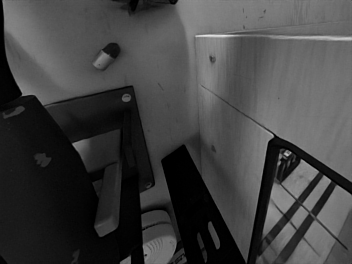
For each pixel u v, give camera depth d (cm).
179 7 14.8
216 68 12.9
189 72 17.0
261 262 23.0
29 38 9.8
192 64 17.0
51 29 10.3
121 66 13.4
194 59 17.0
